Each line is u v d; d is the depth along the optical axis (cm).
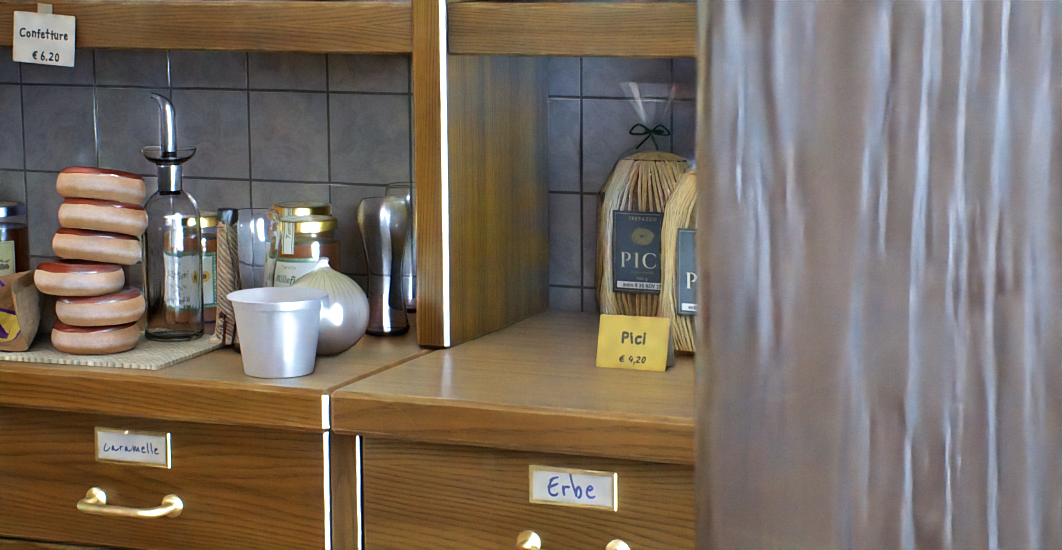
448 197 221.0
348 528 208.0
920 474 25.7
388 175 252.6
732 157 25.9
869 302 25.6
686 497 194.4
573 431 194.4
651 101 239.2
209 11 229.3
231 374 211.6
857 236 25.5
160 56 262.1
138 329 222.7
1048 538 25.3
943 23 24.9
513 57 234.7
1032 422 25.1
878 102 25.3
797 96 25.6
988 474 25.4
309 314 209.3
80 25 235.6
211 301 239.3
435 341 223.0
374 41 222.5
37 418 220.0
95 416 217.3
